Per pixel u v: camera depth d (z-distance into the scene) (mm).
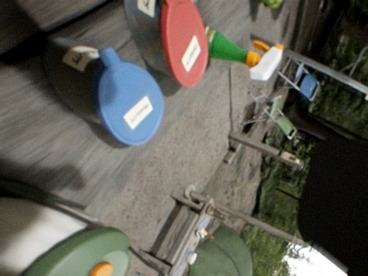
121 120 211
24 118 183
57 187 226
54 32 189
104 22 209
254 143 2610
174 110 749
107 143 263
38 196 177
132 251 204
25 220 142
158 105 257
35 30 172
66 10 184
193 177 2206
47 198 183
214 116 1928
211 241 4027
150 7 213
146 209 1529
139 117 235
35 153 197
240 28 445
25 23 167
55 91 193
